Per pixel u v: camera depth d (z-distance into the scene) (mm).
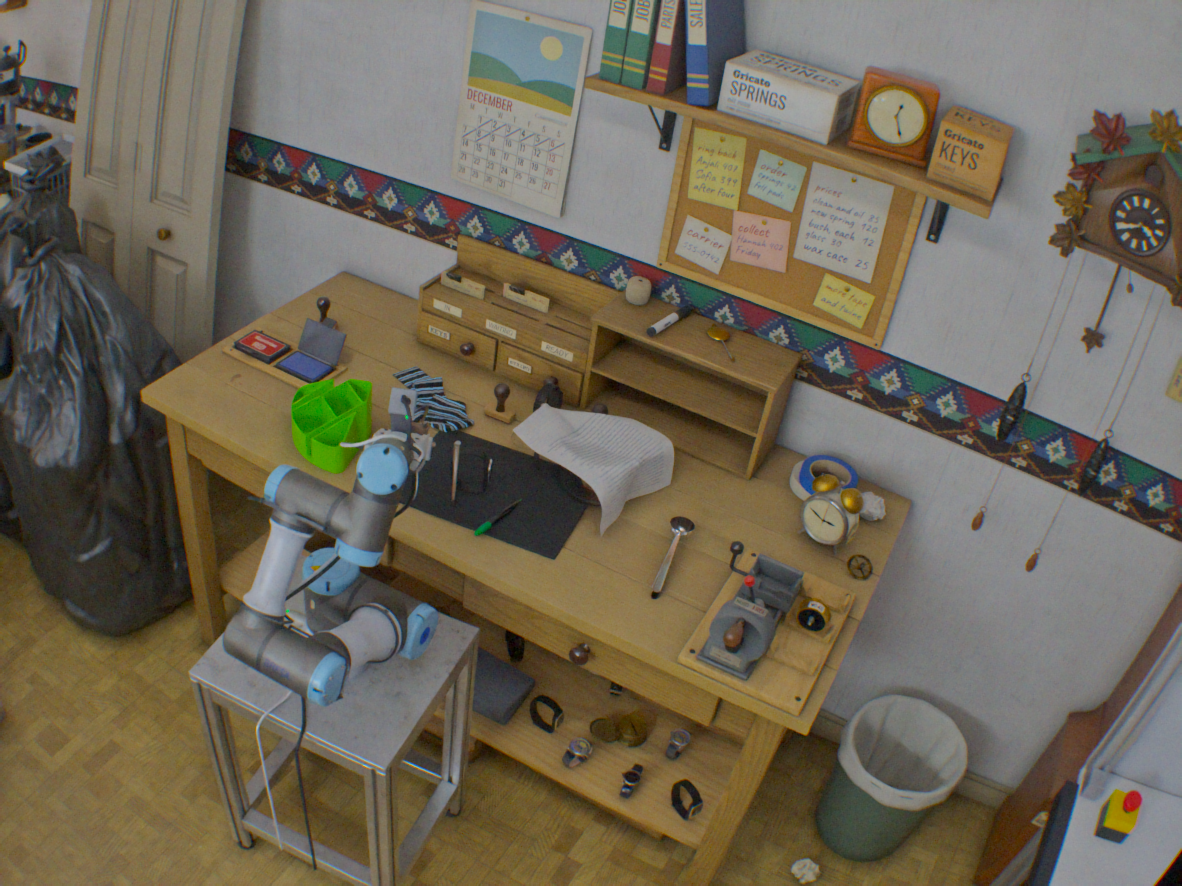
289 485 1311
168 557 2321
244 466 1876
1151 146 1257
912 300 1757
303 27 2117
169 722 2137
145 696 2183
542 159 1984
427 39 1983
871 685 2219
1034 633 1939
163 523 2278
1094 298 1574
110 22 2251
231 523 2709
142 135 2312
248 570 2320
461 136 2052
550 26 1836
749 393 1977
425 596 2197
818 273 1814
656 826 1902
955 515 1914
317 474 1782
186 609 2429
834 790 2032
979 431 1807
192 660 2300
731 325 1968
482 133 2024
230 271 2618
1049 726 2021
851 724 2002
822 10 1581
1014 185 1561
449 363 2125
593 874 1988
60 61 2598
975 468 1845
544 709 2112
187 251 2362
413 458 1347
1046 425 1730
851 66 1606
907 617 2083
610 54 1618
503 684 2091
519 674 2120
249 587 2277
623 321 1919
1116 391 1626
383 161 2191
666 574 1658
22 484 2145
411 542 1698
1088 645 1882
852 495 1707
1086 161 1331
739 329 1964
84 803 1895
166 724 2131
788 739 2320
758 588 1601
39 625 2283
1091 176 1345
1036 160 1519
